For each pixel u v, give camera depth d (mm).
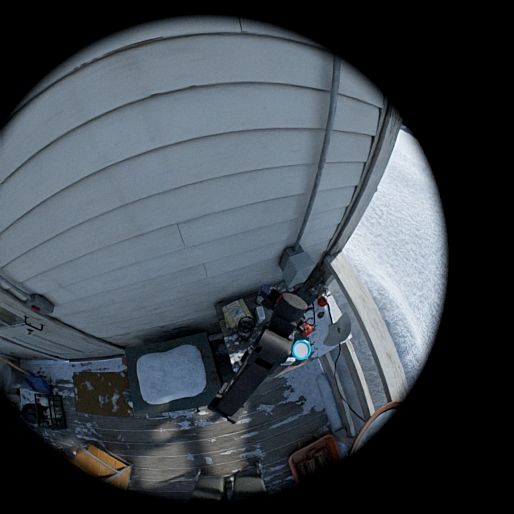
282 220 565
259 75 215
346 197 544
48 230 361
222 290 871
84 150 260
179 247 552
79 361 1513
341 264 802
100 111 213
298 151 371
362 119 287
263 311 807
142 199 401
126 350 1029
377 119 279
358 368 696
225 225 529
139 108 239
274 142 348
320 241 744
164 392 840
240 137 331
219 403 354
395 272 1218
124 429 1096
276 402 1140
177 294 788
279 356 285
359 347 921
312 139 348
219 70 204
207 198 440
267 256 723
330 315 790
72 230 399
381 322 580
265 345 300
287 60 187
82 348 1250
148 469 844
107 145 270
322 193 512
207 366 929
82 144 250
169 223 468
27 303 501
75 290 591
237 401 330
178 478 790
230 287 868
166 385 861
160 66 182
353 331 1005
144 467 855
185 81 213
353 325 1019
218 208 469
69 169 274
